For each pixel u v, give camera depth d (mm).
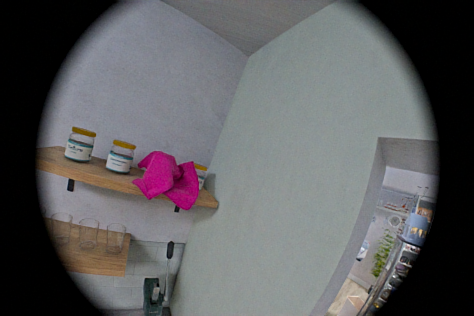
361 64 235
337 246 204
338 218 218
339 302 2014
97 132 466
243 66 746
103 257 386
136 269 602
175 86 594
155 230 644
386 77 192
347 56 265
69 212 434
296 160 326
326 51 319
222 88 709
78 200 453
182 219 710
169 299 717
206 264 513
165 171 441
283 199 326
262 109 496
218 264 452
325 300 228
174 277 718
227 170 578
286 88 420
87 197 472
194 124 670
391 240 2469
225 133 696
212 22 563
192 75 622
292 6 390
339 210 221
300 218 277
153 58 522
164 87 571
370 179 201
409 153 190
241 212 435
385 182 2330
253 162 457
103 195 507
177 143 644
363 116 221
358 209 196
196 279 543
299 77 384
